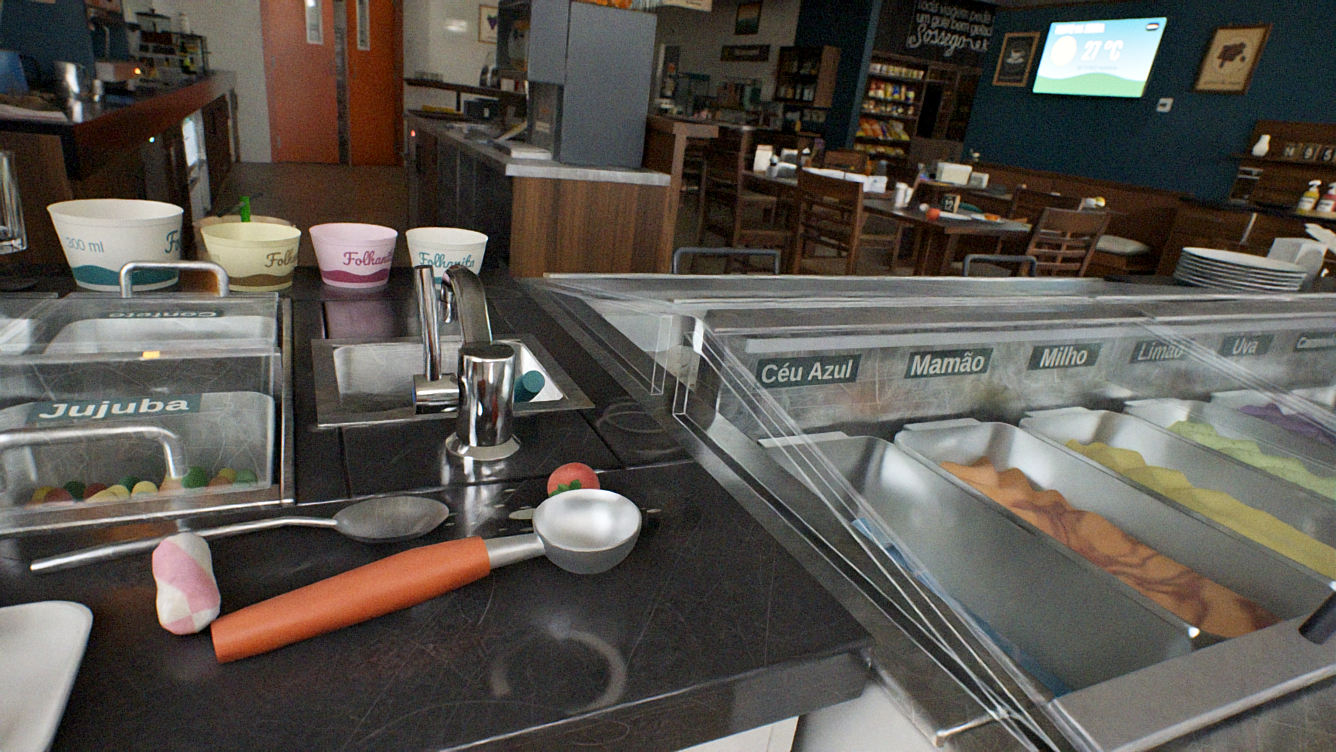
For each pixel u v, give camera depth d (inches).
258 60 309.14
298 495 17.28
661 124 99.96
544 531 15.86
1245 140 195.10
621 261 101.14
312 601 12.60
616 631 14.11
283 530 15.92
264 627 12.20
